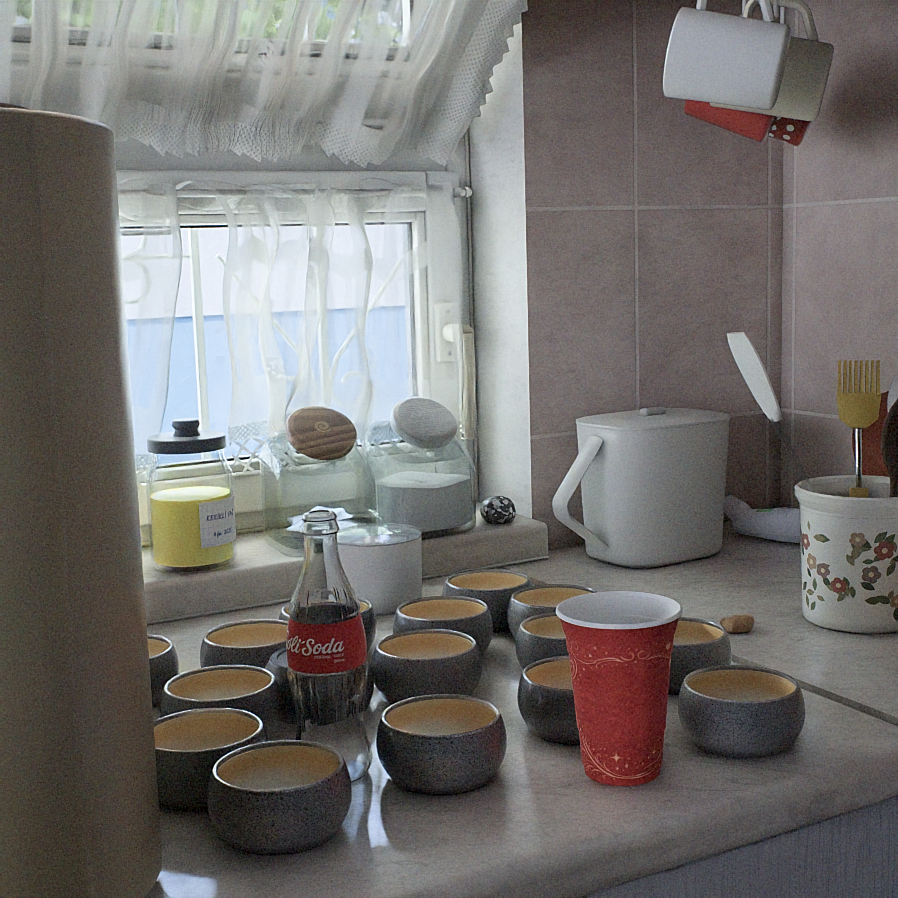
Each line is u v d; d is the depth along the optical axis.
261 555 1.289
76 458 0.601
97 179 0.609
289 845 0.720
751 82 1.071
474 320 1.501
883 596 1.091
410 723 0.860
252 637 1.056
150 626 1.191
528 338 1.402
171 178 1.293
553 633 1.055
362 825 0.760
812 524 1.113
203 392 1.484
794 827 0.807
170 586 1.202
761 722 0.829
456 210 1.454
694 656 0.953
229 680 0.938
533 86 1.368
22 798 0.596
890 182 1.407
